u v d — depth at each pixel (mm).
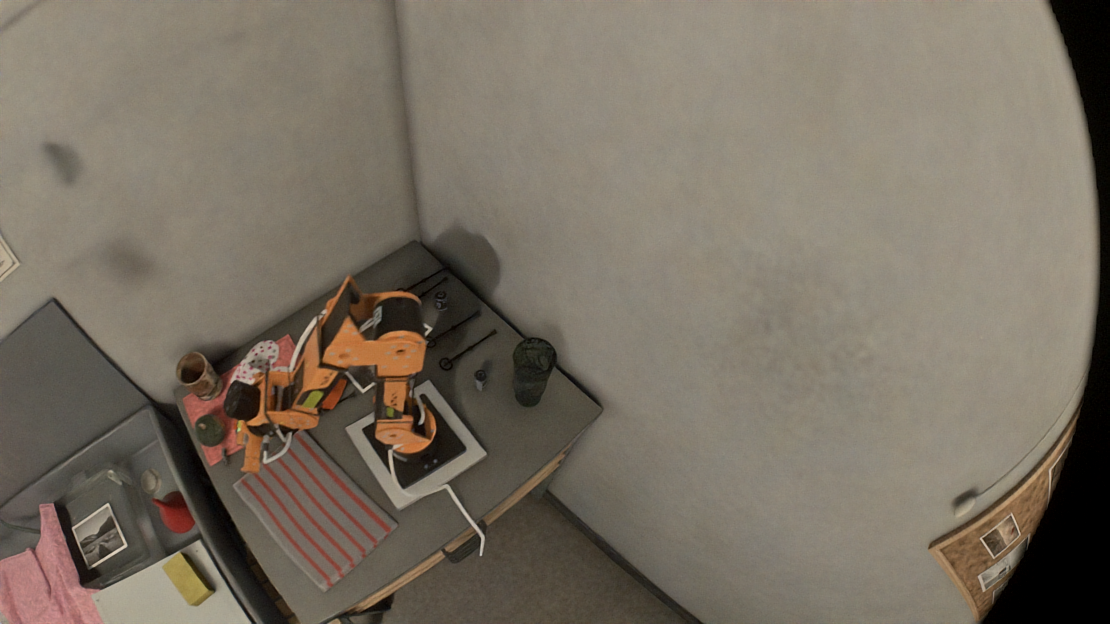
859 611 398
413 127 948
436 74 783
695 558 886
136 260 688
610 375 828
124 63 497
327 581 639
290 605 602
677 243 552
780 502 563
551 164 676
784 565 597
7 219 449
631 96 497
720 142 430
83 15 402
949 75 169
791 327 448
